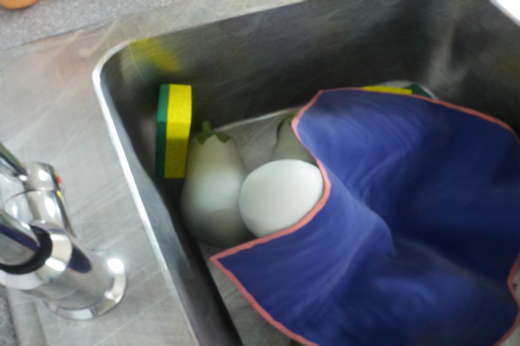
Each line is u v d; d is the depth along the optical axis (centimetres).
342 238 34.7
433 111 46.5
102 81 39.8
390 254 41.2
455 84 52.9
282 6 42.9
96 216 31.7
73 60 39.7
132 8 43.4
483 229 40.8
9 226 18.8
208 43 44.1
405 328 36.1
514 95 44.9
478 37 46.3
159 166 45.4
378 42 51.7
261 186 33.1
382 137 43.2
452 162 45.9
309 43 48.4
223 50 45.5
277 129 51.6
